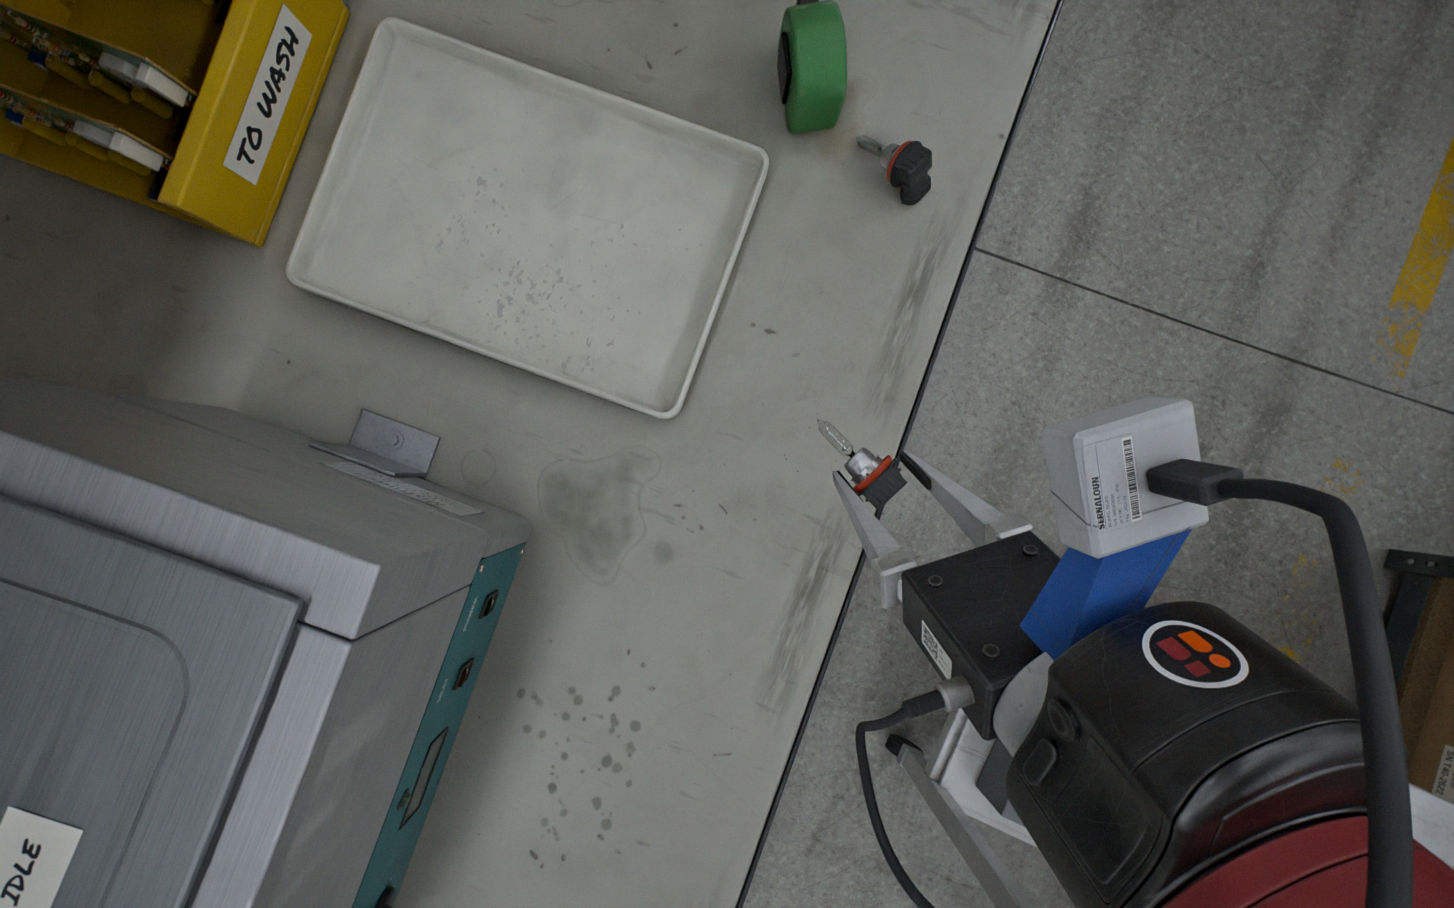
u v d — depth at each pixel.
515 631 0.472
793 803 1.356
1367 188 1.391
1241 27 1.400
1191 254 1.387
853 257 0.480
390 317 0.456
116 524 0.242
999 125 0.482
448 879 0.468
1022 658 0.246
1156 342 1.382
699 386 0.477
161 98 0.450
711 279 0.475
